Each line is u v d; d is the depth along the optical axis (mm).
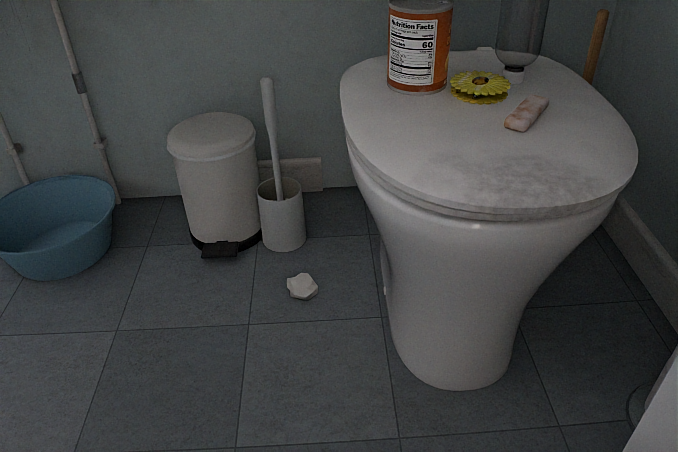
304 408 856
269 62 1162
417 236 624
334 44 1145
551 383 878
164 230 1242
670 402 508
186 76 1171
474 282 672
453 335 792
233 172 1063
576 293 1042
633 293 1036
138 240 1215
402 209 612
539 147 611
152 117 1225
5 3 1054
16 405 869
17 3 1056
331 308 1031
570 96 721
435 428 821
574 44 1168
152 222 1268
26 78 1152
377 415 842
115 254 1177
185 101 1206
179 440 815
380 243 1102
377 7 1102
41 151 1262
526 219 563
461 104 705
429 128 654
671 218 978
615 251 1137
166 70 1160
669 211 983
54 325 1012
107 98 1191
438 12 667
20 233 1197
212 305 1045
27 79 1153
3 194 1328
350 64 1174
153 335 987
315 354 943
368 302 1041
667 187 985
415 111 693
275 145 1053
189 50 1137
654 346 930
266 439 814
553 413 834
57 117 1212
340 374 908
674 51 938
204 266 1138
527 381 884
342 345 958
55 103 1191
